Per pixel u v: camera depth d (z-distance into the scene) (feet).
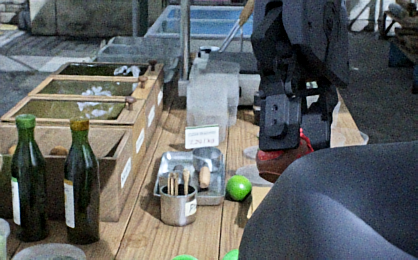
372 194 1.305
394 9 24.993
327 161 1.368
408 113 17.061
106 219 4.120
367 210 1.293
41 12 26.133
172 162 5.061
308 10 1.851
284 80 1.832
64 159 4.025
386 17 26.283
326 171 1.347
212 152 4.989
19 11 28.675
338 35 2.006
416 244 1.306
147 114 5.283
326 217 1.305
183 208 4.054
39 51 23.492
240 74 6.476
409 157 1.378
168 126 5.928
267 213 1.547
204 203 4.347
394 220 1.297
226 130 5.847
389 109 17.374
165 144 5.482
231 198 4.490
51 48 24.108
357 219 1.289
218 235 3.983
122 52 8.112
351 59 23.031
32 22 26.254
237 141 5.578
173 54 8.078
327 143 1.982
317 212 1.319
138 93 5.293
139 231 4.017
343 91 19.005
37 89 5.360
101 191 4.071
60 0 25.929
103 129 4.541
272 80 1.825
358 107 17.505
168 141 5.552
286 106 1.828
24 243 3.854
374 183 1.318
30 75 20.210
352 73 21.087
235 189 4.373
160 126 5.925
